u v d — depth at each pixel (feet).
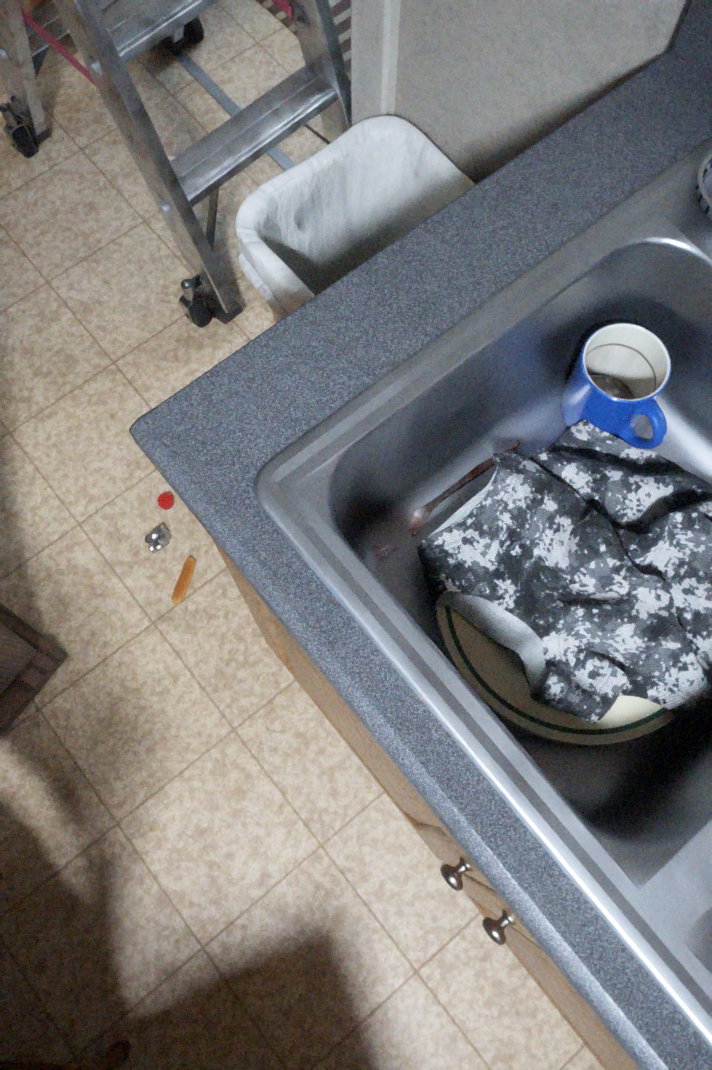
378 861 4.627
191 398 2.182
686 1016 1.730
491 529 2.546
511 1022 4.380
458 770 1.888
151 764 4.789
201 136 6.202
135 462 5.378
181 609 5.074
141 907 4.552
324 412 2.169
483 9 3.186
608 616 2.383
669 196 2.375
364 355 2.222
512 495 2.481
